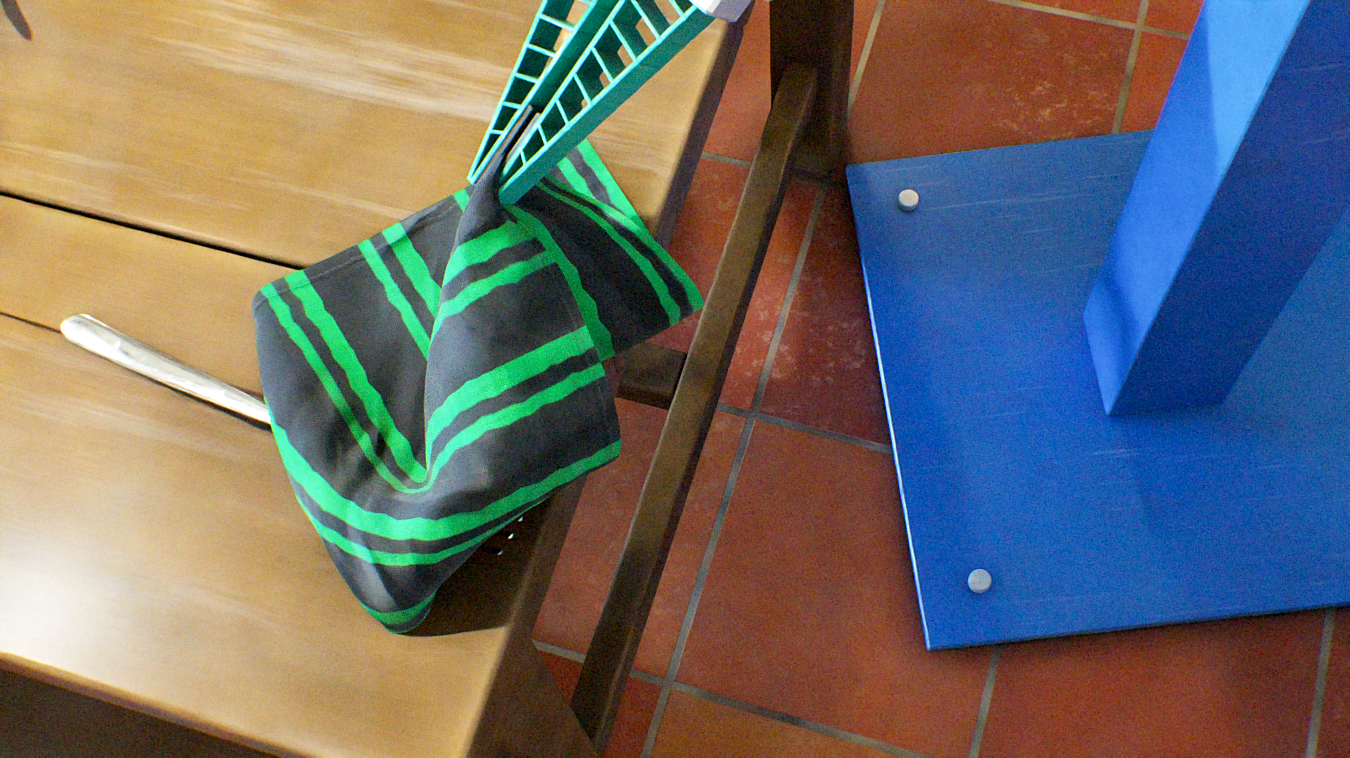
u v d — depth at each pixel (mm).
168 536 524
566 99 470
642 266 522
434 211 570
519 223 489
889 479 1318
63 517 529
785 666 1255
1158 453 1295
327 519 485
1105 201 1401
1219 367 1238
